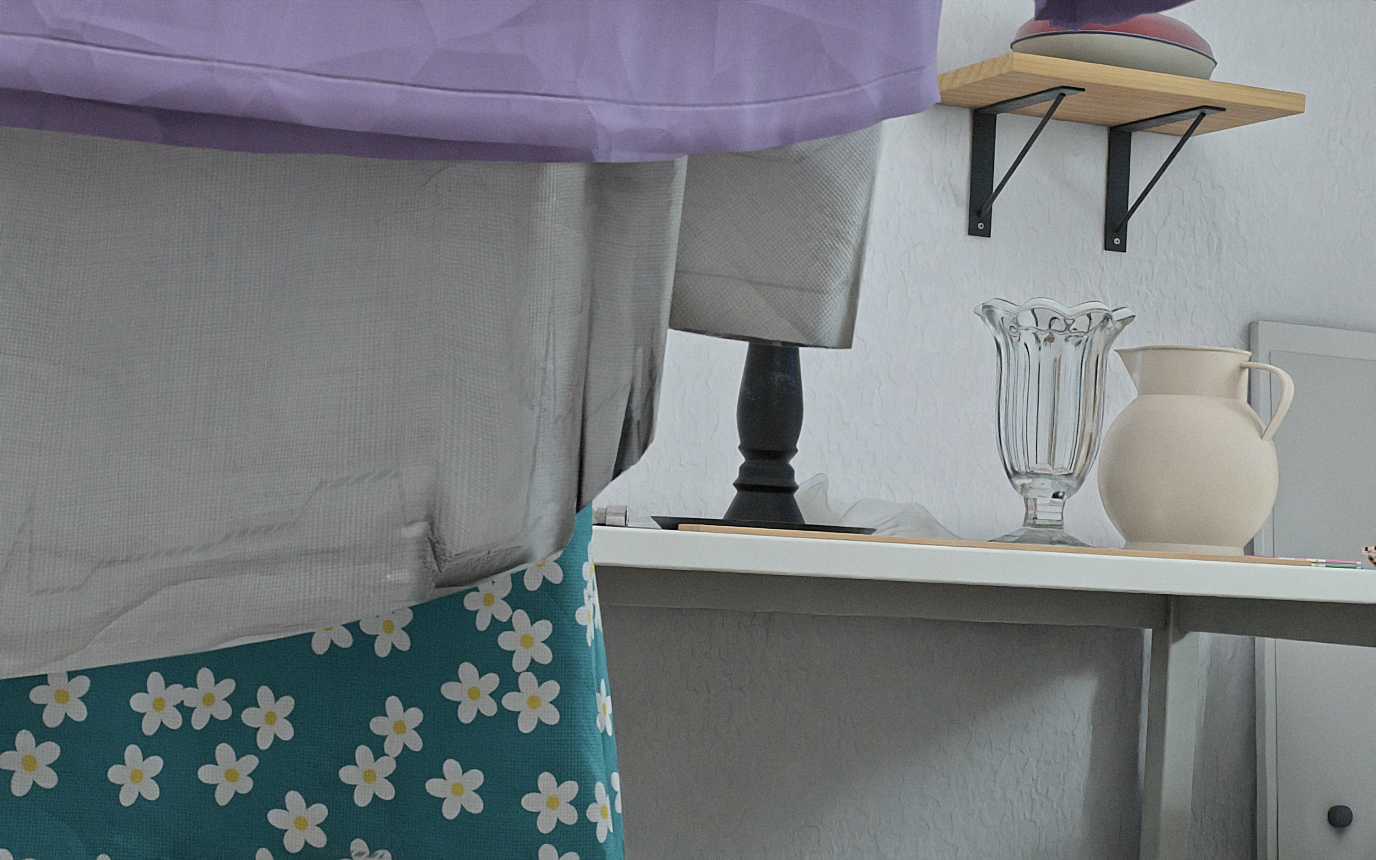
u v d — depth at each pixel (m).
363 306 0.754
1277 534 2.619
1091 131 2.601
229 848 0.845
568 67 0.665
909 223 2.525
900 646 2.513
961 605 2.471
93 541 0.733
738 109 0.700
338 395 0.749
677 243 0.781
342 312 0.751
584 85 0.668
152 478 0.737
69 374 0.735
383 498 0.754
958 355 2.542
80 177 0.741
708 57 0.694
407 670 0.864
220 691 0.841
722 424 2.451
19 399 0.729
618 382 0.776
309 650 0.859
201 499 0.737
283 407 0.744
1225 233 2.656
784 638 2.470
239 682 0.845
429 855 0.860
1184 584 1.874
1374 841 2.615
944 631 2.531
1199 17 2.650
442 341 0.762
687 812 2.431
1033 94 2.444
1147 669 2.613
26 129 0.734
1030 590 2.498
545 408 0.765
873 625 2.503
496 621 0.857
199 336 0.743
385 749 0.864
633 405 0.776
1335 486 2.653
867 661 2.500
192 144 0.685
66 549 0.730
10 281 0.730
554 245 0.766
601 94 0.671
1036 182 2.577
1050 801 2.570
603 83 0.671
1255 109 2.455
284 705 0.855
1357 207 2.716
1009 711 2.555
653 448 2.426
